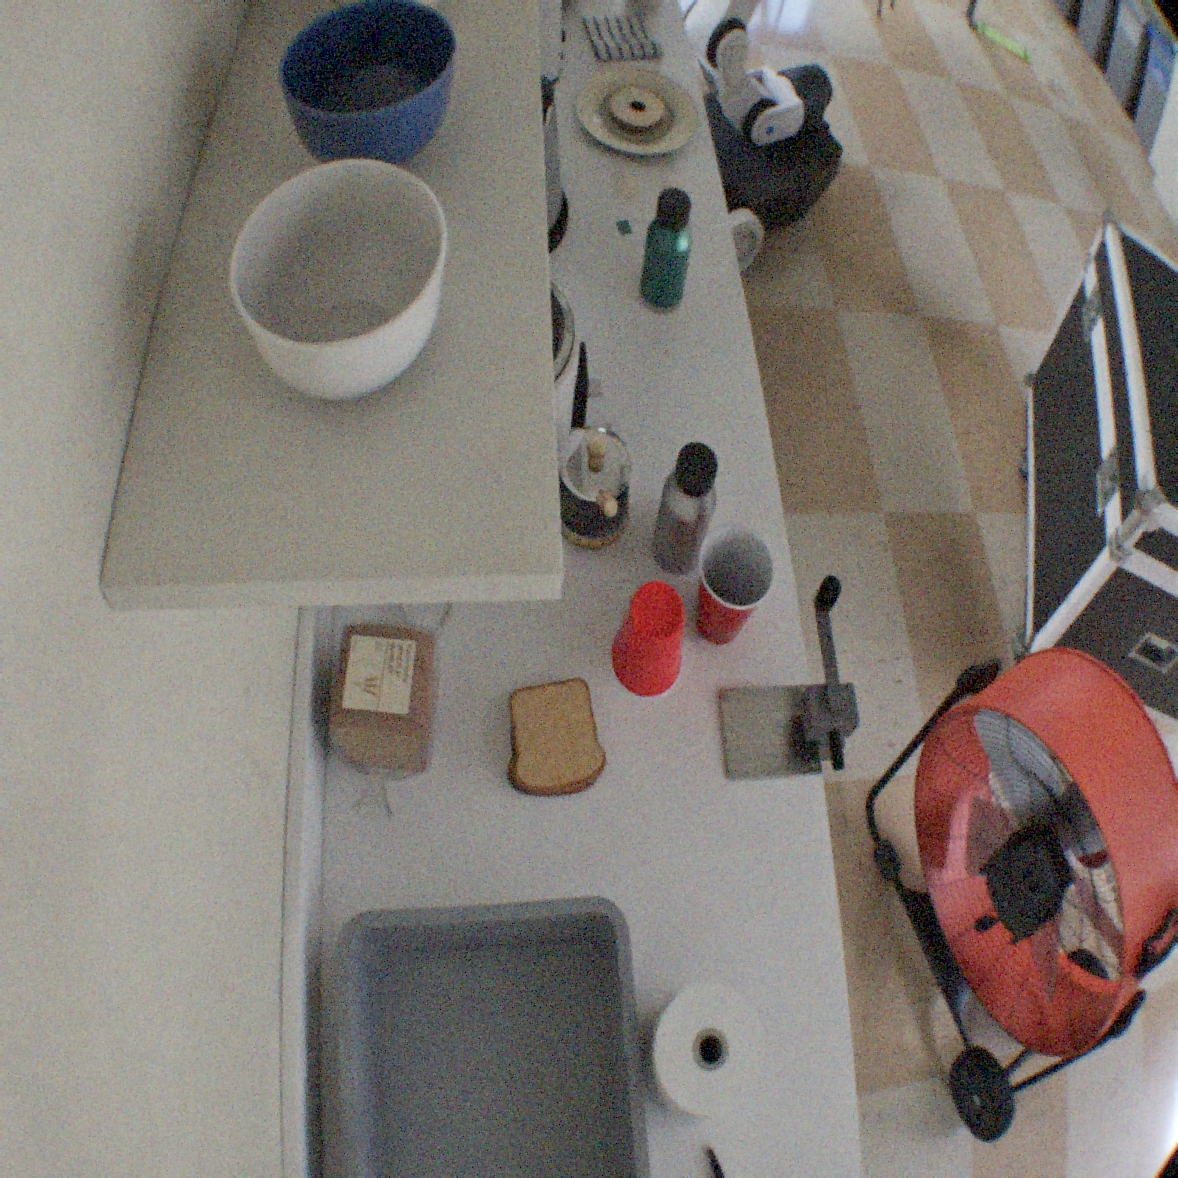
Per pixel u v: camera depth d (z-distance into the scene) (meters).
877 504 2.362
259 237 0.513
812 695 1.052
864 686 2.144
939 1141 1.698
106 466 0.492
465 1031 0.939
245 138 0.642
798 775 1.079
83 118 0.415
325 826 1.027
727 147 2.671
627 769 1.077
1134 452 1.605
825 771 2.051
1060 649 1.530
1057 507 2.013
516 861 1.025
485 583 0.503
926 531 2.337
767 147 2.688
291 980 0.858
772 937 1.001
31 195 0.365
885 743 2.086
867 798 1.952
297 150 0.636
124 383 0.516
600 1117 0.908
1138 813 1.244
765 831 1.053
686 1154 0.897
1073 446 1.969
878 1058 1.782
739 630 1.123
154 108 0.526
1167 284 1.809
